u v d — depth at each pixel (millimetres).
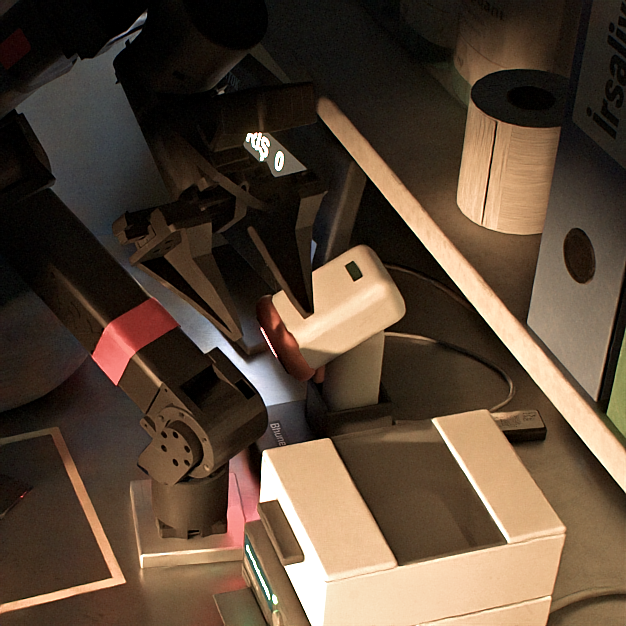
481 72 1022
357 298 1262
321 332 1267
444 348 1495
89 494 1345
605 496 1341
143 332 1224
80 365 1477
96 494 1345
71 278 1234
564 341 840
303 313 1081
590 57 761
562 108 913
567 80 938
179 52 1016
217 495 1264
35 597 1255
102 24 1049
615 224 771
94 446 1391
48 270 1242
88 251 1252
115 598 1254
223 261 1583
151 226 1023
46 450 1388
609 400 810
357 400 1342
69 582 1268
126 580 1269
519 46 991
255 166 1056
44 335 1392
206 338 1508
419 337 1503
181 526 1274
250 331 1496
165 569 1278
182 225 1009
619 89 743
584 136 780
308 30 1138
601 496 1341
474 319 1529
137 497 1319
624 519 1320
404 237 1635
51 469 1369
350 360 1312
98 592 1259
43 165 1277
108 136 1617
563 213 813
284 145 1438
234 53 1008
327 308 1268
